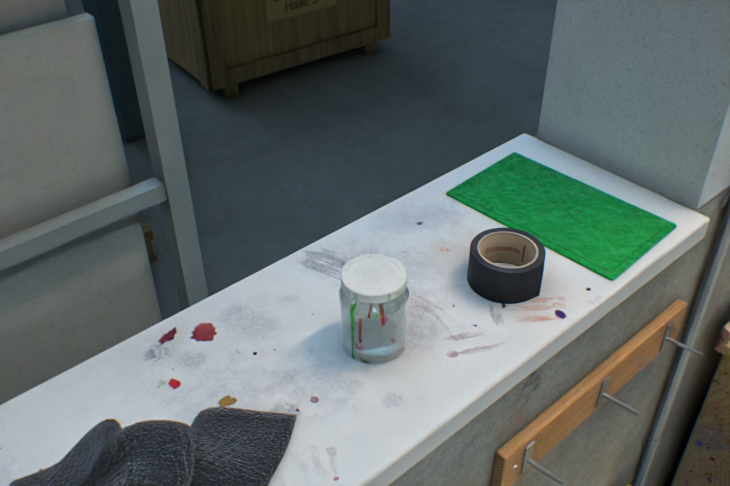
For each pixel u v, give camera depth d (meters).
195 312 0.941
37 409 0.820
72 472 0.711
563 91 1.203
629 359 1.145
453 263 1.015
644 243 1.041
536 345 0.892
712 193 1.114
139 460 0.692
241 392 0.838
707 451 1.630
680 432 1.708
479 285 0.954
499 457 0.992
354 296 0.819
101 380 0.853
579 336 1.011
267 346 0.894
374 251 1.037
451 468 0.923
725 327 1.411
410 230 1.075
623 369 1.147
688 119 1.061
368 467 0.758
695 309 1.295
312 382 0.849
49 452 0.775
